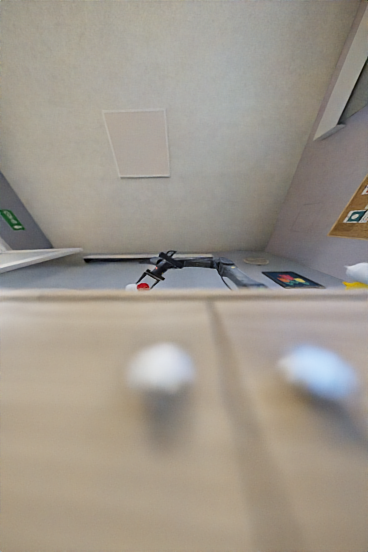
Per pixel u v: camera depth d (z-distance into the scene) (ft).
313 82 3.643
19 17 3.136
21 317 0.503
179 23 3.156
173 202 5.502
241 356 0.344
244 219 5.880
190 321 0.468
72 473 0.187
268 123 4.118
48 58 3.467
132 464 0.193
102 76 3.627
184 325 0.450
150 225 6.095
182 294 0.623
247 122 4.111
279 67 3.506
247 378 0.296
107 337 0.408
